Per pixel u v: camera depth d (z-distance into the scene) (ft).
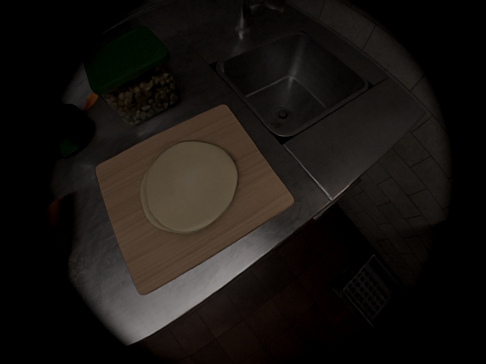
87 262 0.927
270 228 1.053
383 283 3.522
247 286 3.496
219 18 1.803
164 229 0.955
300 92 2.193
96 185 1.097
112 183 1.040
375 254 3.267
